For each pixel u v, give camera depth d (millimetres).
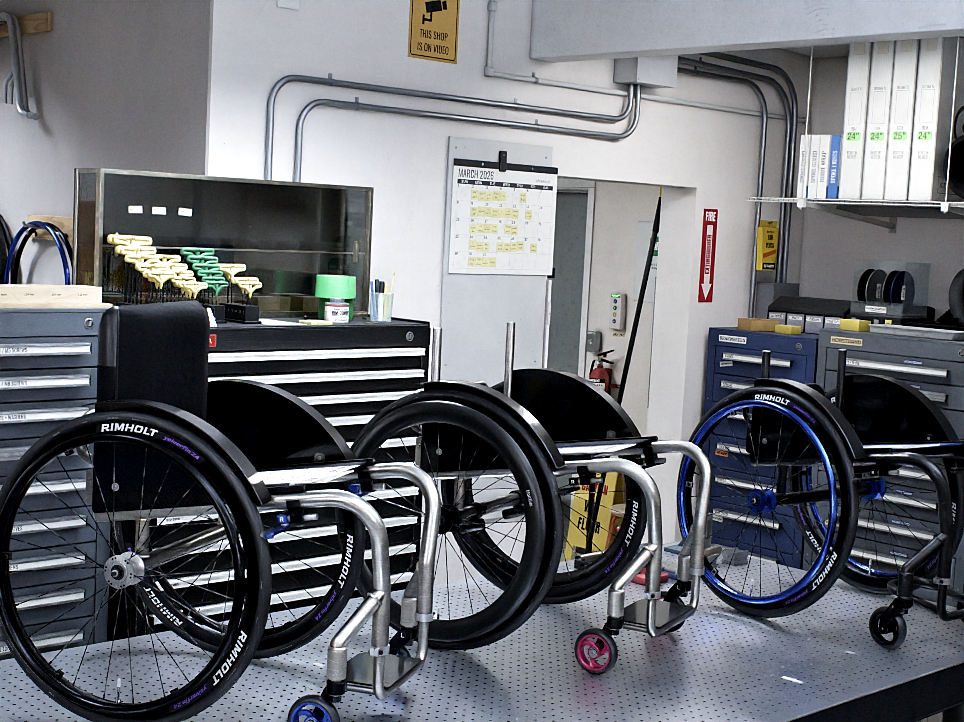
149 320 2793
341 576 3068
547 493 3170
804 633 3602
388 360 4664
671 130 6300
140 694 2903
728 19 4970
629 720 2894
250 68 4807
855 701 3121
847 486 3527
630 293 7860
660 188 7588
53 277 5507
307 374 4424
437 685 3053
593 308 8059
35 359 3964
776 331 6405
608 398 3607
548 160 5786
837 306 6393
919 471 5778
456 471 3335
